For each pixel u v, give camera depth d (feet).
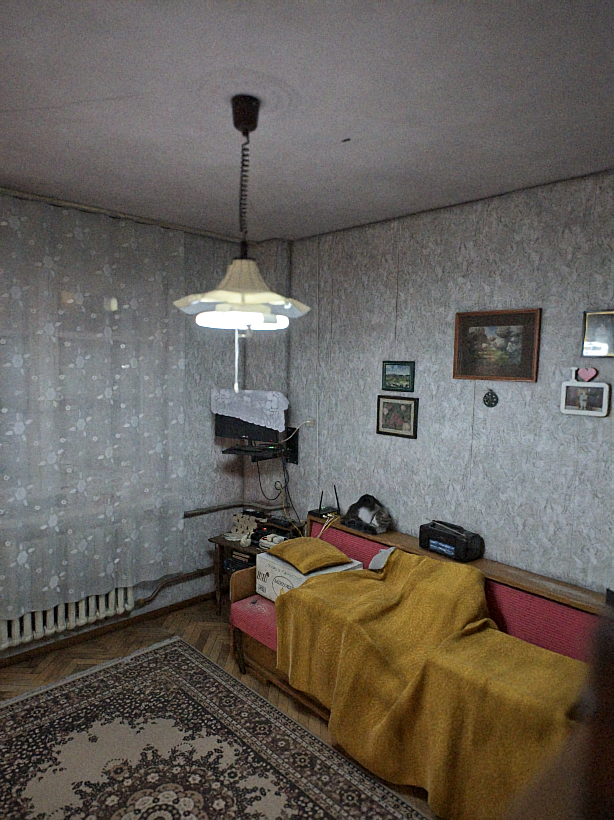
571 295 8.005
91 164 7.835
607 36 4.522
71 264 9.845
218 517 13.102
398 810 7.015
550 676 6.577
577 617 7.594
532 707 6.018
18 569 9.668
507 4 4.153
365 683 7.735
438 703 6.839
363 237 10.876
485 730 6.384
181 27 4.526
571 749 1.625
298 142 6.843
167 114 6.156
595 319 7.739
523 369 8.541
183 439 11.787
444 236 9.523
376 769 7.388
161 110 6.060
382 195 8.918
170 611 12.372
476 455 9.253
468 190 8.550
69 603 10.502
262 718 8.757
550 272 8.213
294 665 8.707
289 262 12.485
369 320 10.857
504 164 7.423
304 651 8.634
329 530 11.173
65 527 10.240
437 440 9.811
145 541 11.411
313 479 12.262
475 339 9.127
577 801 1.361
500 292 8.811
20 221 9.326
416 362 10.072
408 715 7.085
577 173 7.712
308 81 5.348
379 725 7.336
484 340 9.008
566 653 7.645
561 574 8.290
